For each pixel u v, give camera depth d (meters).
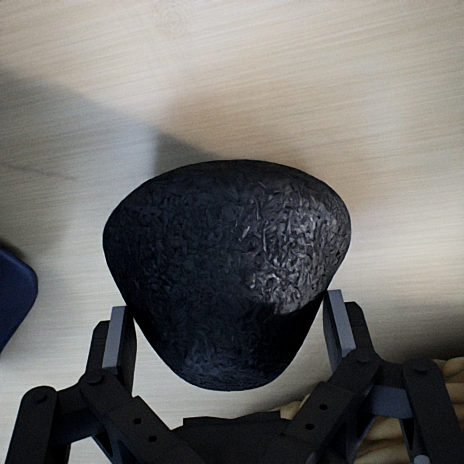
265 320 0.261
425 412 0.225
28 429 0.230
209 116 0.297
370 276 0.336
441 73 0.261
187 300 0.261
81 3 0.277
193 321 0.262
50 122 0.319
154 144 0.314
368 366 0.244
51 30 0.288
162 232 0.262
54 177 0.341
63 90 0.306
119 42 0.284
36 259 0.384
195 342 0.263
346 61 0.267
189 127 0.303
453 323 0.343
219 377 0.270
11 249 0.384
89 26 0.282
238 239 0.256
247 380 0.274
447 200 0.297
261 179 0.256
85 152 0.326
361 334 0.265
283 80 0.278
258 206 0.256
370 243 0.322
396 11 0.250
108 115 0.309
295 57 0.271
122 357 0.259
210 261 0.258
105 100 0.304
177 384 0.431
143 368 0.428
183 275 0.260
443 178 0.291
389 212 0.308
